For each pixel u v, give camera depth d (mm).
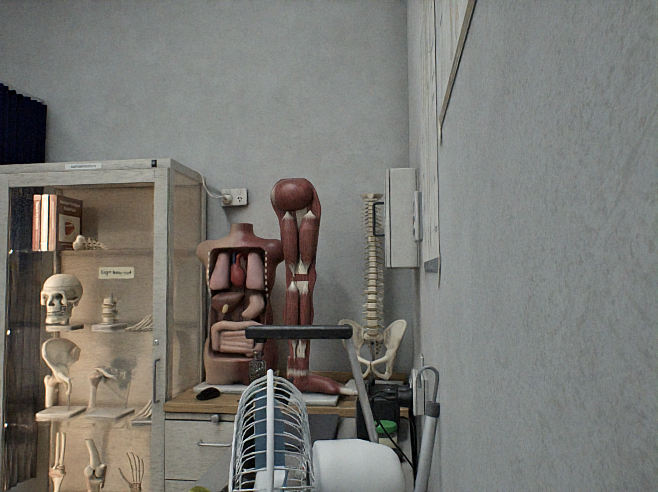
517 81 256
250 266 2221
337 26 2481
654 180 121
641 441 130
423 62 1058
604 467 154
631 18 132
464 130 456
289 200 2037
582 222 169
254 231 2478
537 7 218
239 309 2289
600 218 154
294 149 2474
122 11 2636
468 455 463
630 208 134
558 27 191
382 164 2414
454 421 578
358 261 2403
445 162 637
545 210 211
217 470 1286
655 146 121
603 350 153
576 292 176
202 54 2565
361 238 2407
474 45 391
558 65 191
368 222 2221
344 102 2455
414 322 1992
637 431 132
